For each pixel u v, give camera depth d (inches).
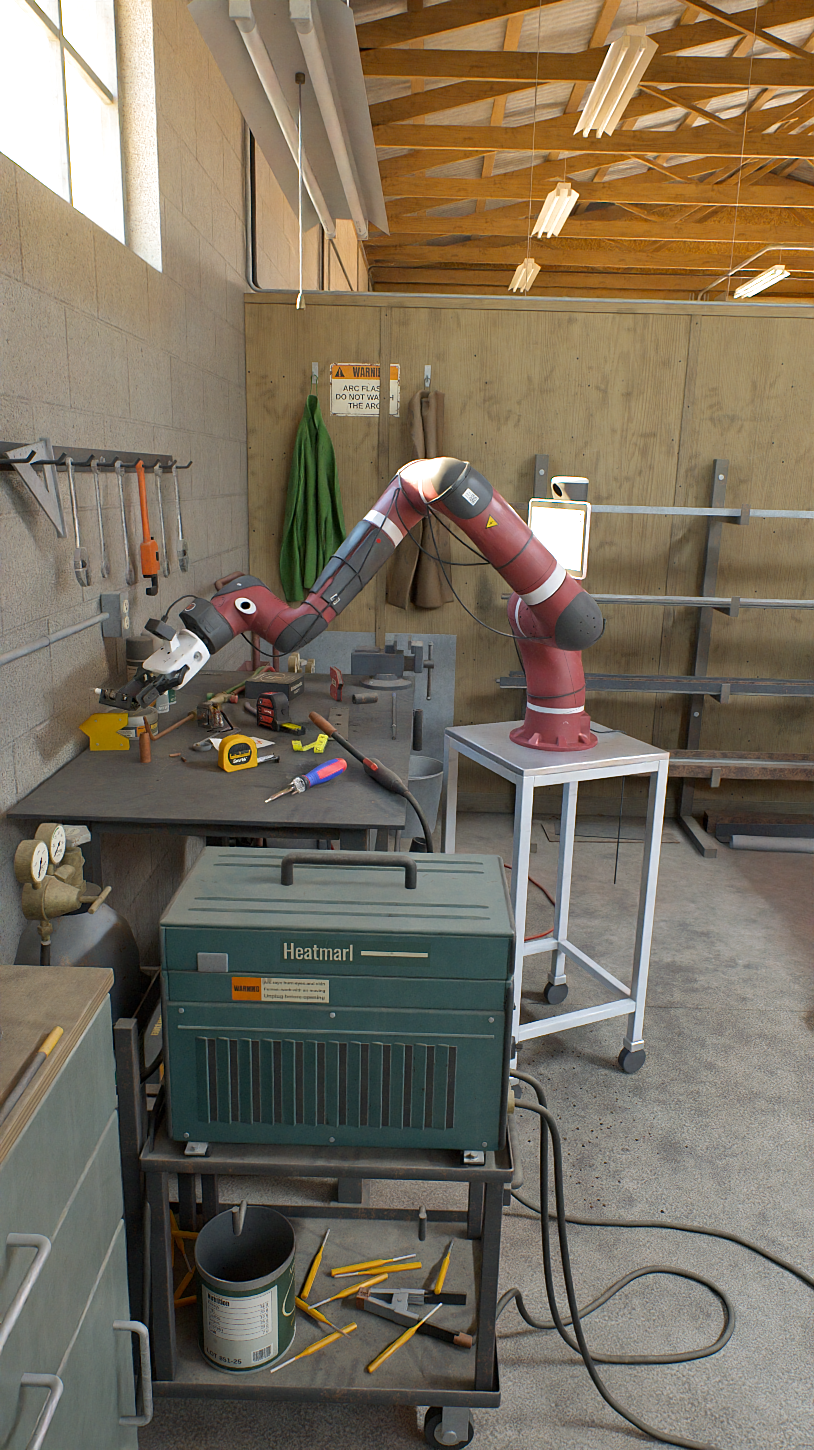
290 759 79.90
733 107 343.20
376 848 115.38
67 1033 36.31
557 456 152.88
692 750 157.15
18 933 70.84
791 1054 99.12
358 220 89.29
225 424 137.04
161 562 106.05
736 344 148.30
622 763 84.89
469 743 88.96
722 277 415.77
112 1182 42.18
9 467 66.43
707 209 397.77
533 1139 85.27
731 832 159.14
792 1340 65.92
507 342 148.62
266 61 55.73
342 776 75.79
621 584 157.94
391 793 72.07
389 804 69.65
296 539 153.58
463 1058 51.40
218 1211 67.81
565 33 251.27
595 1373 58.44
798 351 148.45
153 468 101.05
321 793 71.63
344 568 74.57
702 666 158.21
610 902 133.73
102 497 86.25
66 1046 35.88
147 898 104.38
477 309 147.70
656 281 449.11
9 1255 31.47
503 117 301.96
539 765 81.89
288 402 151.27
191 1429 58.65
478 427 151.89
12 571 68.01
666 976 114.09
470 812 168.13
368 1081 51.83
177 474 104.83
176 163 107.45
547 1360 63.91
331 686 102.79
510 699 163.14
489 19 215.19
